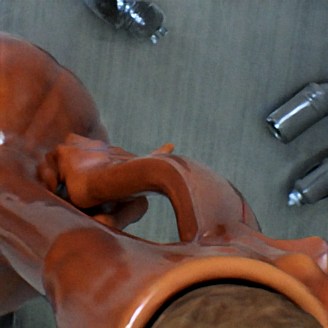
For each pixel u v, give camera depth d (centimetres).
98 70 54.5
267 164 57.7
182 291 8.2
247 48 56.4
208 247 8.9
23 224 14.7
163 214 56.7
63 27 53.7
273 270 8.1
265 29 56.5
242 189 57.6
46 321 55.9
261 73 56.8
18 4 53.0
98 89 54.7
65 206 14.9
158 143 56.0
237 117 56.9
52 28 53.6
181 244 9.4
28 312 55.6
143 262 8.8
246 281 8.4
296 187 57.0
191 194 13.6
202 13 55.5
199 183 14.1
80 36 54.0
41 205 15.1
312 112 55.3
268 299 7.5
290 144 57.9
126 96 55.1
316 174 56.7
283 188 58.2
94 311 8.7
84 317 8.9
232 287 8.0
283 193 58.2
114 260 9.5
